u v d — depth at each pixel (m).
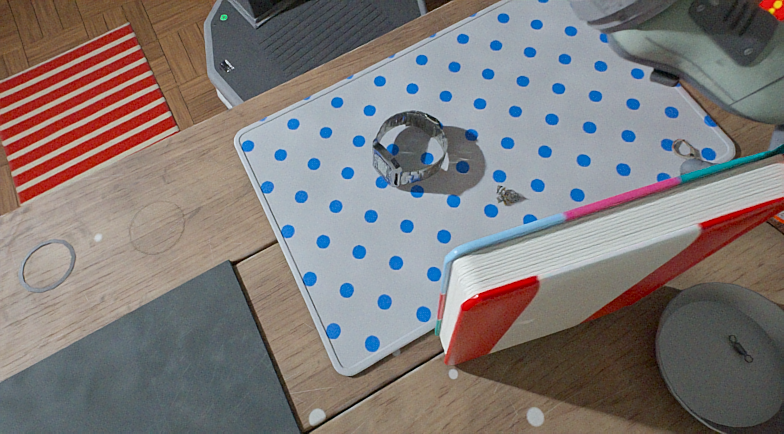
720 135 0.459
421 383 0.399
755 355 0.389
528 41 0.512
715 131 0.461
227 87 1.289
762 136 0.460
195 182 0.480
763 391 0.380
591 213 0.230
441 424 0.387
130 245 0.459
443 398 0.394
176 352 0.417
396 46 0.525
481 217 0.444
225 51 1.332
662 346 0.395
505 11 0.528
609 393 0.388
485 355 0.404
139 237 0.462
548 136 0.470
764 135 0.460
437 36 0.522
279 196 0.465
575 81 0.491
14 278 0.455
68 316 0.438
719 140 0.458
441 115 0.487
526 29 0.518
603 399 0.387
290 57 1.312
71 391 0.411
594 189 0.448
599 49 0.503
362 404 0.396
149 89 1.622
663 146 0.459
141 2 1.771
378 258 0.436
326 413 0.395
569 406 0.387
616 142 0.463
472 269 0.224
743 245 0.424
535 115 0.480
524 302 0.236
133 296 0.441
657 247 0.220
